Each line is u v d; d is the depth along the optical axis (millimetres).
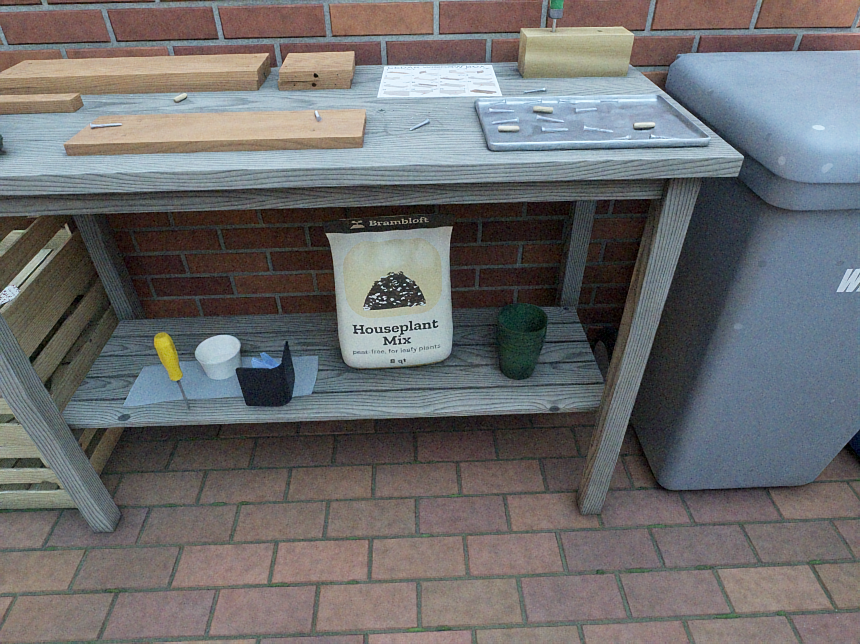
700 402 1094
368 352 1187
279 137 763
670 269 874
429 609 1120
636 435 1463
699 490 1329
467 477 1367
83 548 1234
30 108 905
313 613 1118
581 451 1425
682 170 742
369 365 1210
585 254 1320
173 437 1477
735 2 1108
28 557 1215
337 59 1029
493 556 1207
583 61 1016
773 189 780
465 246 1433
